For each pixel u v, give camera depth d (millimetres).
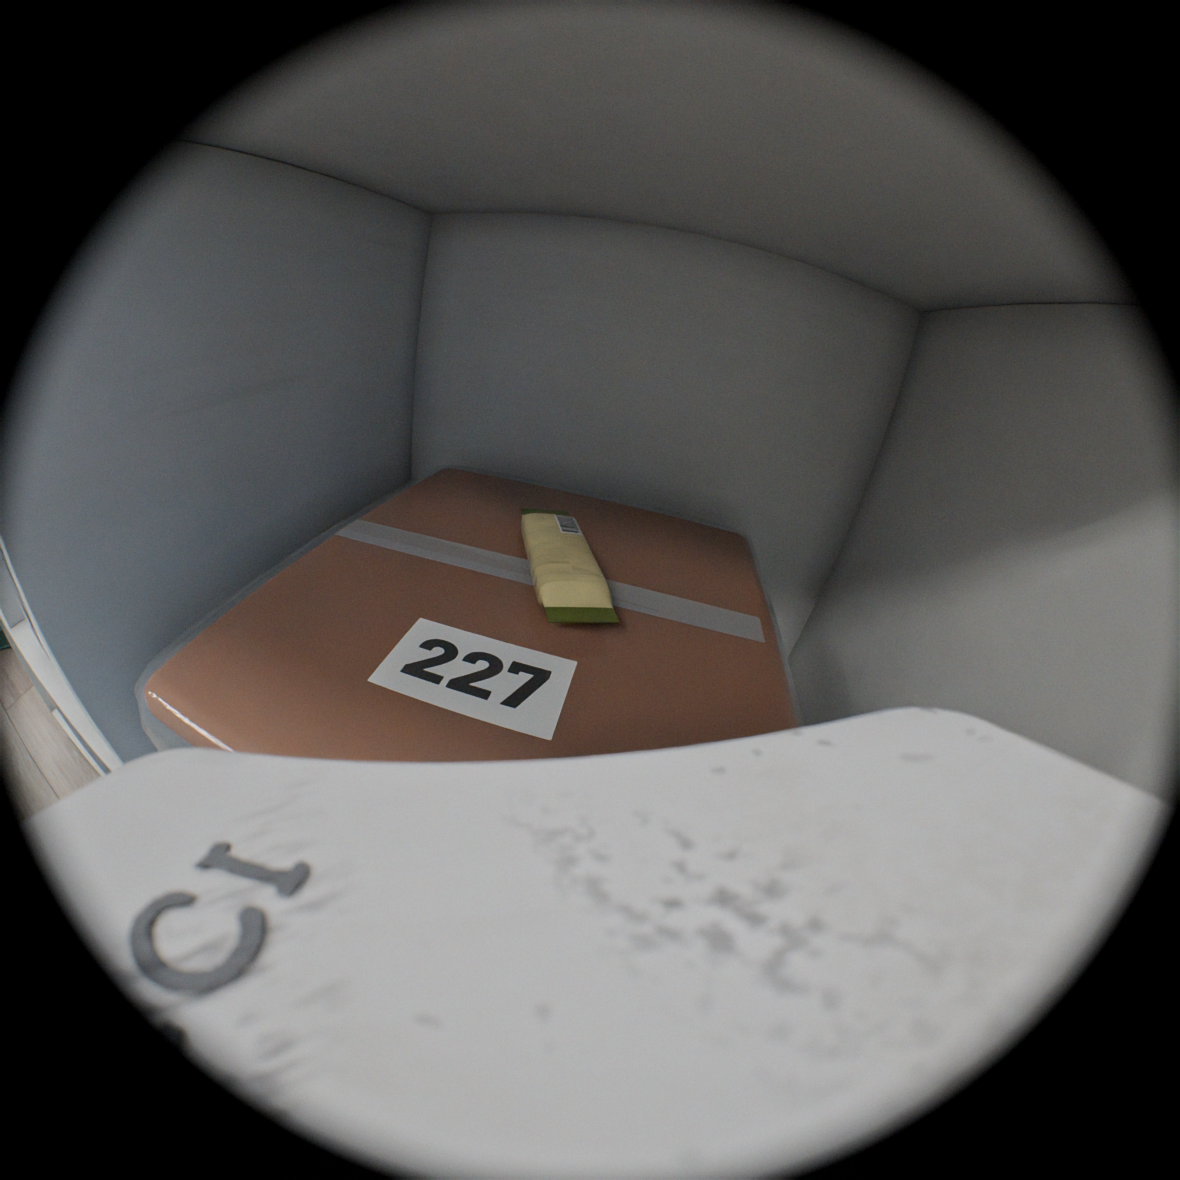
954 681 191
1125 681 82
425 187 225
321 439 291
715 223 244
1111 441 96
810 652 407
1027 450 154
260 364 207
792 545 402
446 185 223
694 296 311
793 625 444
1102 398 98
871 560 324
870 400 319
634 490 408
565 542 243
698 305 314
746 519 399
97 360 100
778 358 322
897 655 257
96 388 105
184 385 158
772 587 428
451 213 300
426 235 308
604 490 414
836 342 302
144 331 119
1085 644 107
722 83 82
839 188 133
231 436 205
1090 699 98
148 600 169
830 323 296
